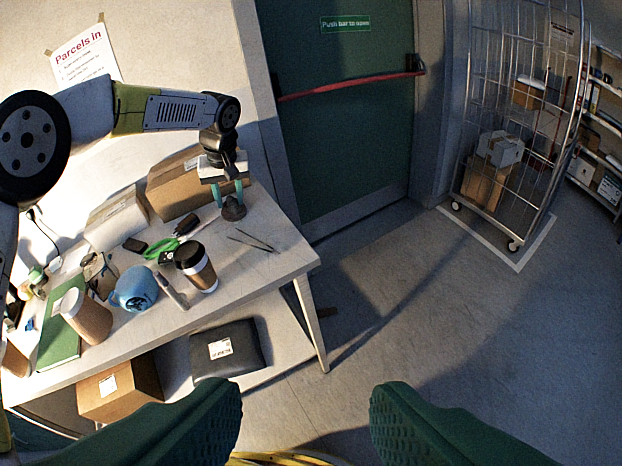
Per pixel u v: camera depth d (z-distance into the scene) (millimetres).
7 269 101
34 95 103
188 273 434
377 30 1031
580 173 1604
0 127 77
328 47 999
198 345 986
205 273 455
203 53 640
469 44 980
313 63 1022
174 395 869
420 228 1709
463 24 974
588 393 618
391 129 1483
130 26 459
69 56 392
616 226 1293
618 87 745
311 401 1036
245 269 531
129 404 719
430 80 1239
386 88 1283
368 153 1510
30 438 447
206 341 996
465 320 1184
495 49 1197
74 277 565
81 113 165
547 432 608
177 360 990
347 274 1530
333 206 1627
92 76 483
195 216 650
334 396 1041
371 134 1434
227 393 66
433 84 1237
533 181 1930
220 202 616
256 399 1065
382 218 1824
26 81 328
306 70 1030
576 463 372
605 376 612
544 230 1488
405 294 1370
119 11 405
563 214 1560
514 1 962
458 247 1538
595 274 1090
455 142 1551
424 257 1529
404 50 1170
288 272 511
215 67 689
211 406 53
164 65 601
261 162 991
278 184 1072
